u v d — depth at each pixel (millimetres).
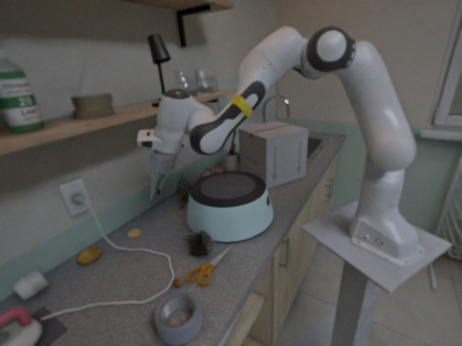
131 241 910
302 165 1279
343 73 668
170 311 633
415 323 1464
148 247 874
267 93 1968
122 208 1004
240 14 1484
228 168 1397
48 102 725
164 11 1017
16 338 552
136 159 1022
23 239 729
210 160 1474
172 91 679
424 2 1465
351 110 1889
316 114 2037
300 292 1704
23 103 564
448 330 1417
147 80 1003
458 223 1799
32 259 758
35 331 580
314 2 1753
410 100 1676
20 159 691
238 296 670
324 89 1933
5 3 613
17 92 552
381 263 738
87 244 902
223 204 851
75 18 748
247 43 1607
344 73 666
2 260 695
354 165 2031
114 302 669
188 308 645
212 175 1073
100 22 811
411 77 1627
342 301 996
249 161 1293
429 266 1822
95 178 886
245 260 790
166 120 678
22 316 569
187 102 672
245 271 748
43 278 710
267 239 876
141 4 914
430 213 1870
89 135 842
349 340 1017
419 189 1848
